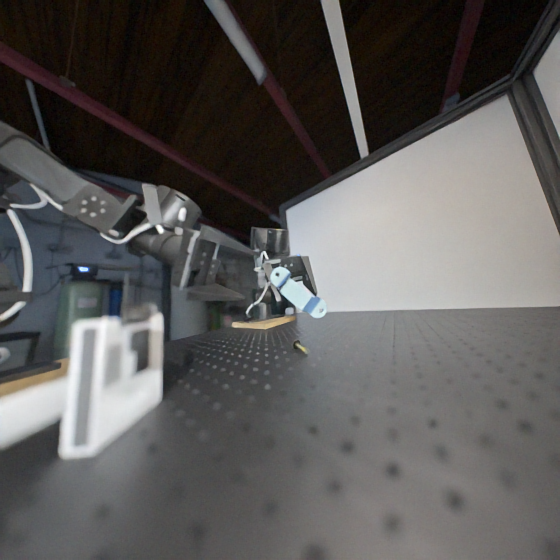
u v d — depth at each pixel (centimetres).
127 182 259.7
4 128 23.1
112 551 6.7
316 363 23.1
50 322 182.7
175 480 9.1
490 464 8.4
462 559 5.6
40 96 144.5
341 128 190.6
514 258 53.1
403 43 133.5
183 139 217.8
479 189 58.8
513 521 6.4
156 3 114.5
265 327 54.9
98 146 201.0
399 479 8.2
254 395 16.6
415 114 173.3
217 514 7.4
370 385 16.5
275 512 7.3
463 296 59.7
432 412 12.2
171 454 10.7
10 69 125.4
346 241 88.4
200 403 16.1
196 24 128.8
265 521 7.1
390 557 5.8
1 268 24.0
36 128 166.2
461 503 7.2
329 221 95.5
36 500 8.7
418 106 167.3
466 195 60.8
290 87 163.0
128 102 165.8
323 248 97.0
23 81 133.1
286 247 42.7
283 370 21.8
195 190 297.0
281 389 17.3
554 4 39.1
